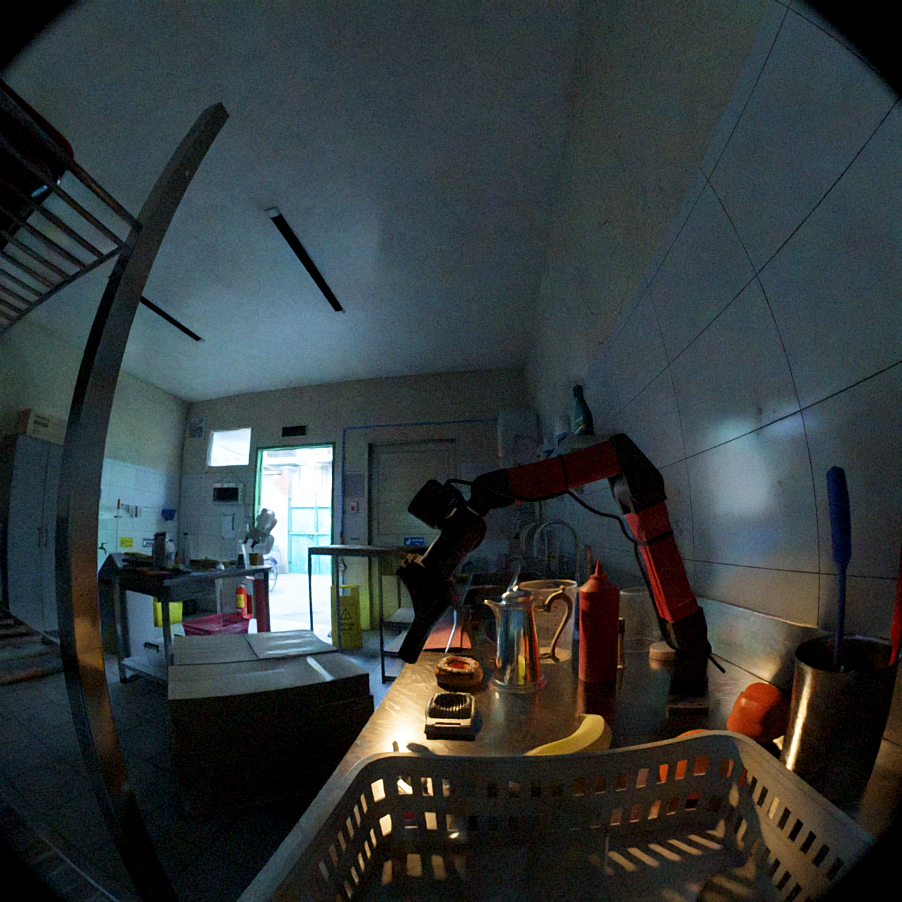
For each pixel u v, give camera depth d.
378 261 2.259
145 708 1.398
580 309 1.604
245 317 2.751
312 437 4.179
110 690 1.452
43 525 1.976
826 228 0.267
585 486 1.753
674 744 0.231
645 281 0.892
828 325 0.314
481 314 2.955
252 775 0.962
